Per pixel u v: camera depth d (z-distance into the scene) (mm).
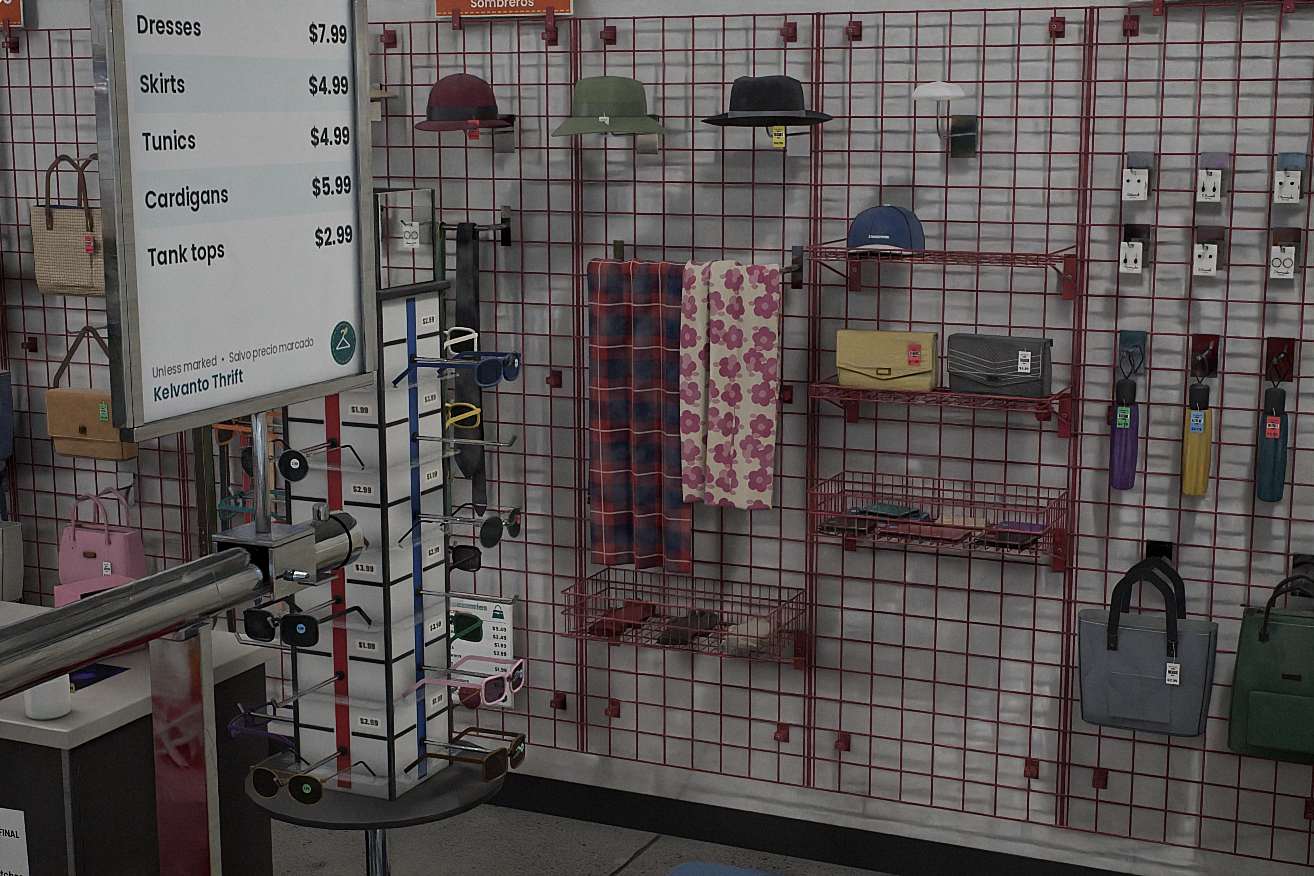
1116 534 4191
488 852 4684
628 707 4780
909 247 4065
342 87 1093
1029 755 4323
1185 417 3989
